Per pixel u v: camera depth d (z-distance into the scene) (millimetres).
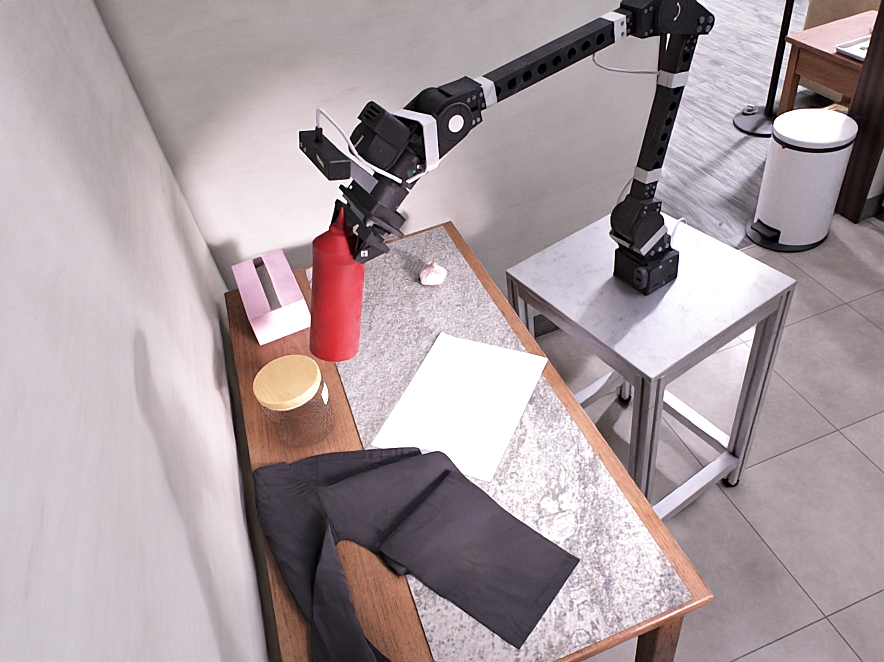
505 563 915
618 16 991
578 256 1470
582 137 1864
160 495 701
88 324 664
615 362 1264
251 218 1672
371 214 907
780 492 1744
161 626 588
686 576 871
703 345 1229
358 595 915
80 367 607
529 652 826
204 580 749
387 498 1016
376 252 931
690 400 2007
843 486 1731
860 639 1458
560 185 1939
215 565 810
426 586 908
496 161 1816
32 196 634
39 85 772
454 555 931
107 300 749
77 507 509
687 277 1368
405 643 857
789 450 1833
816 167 2233
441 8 1518
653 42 1758
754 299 1293
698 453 1866
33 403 496
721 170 2915
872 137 2317
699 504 1750
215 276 1626
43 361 537
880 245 2406
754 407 1546
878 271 2308
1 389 458
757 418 1596
